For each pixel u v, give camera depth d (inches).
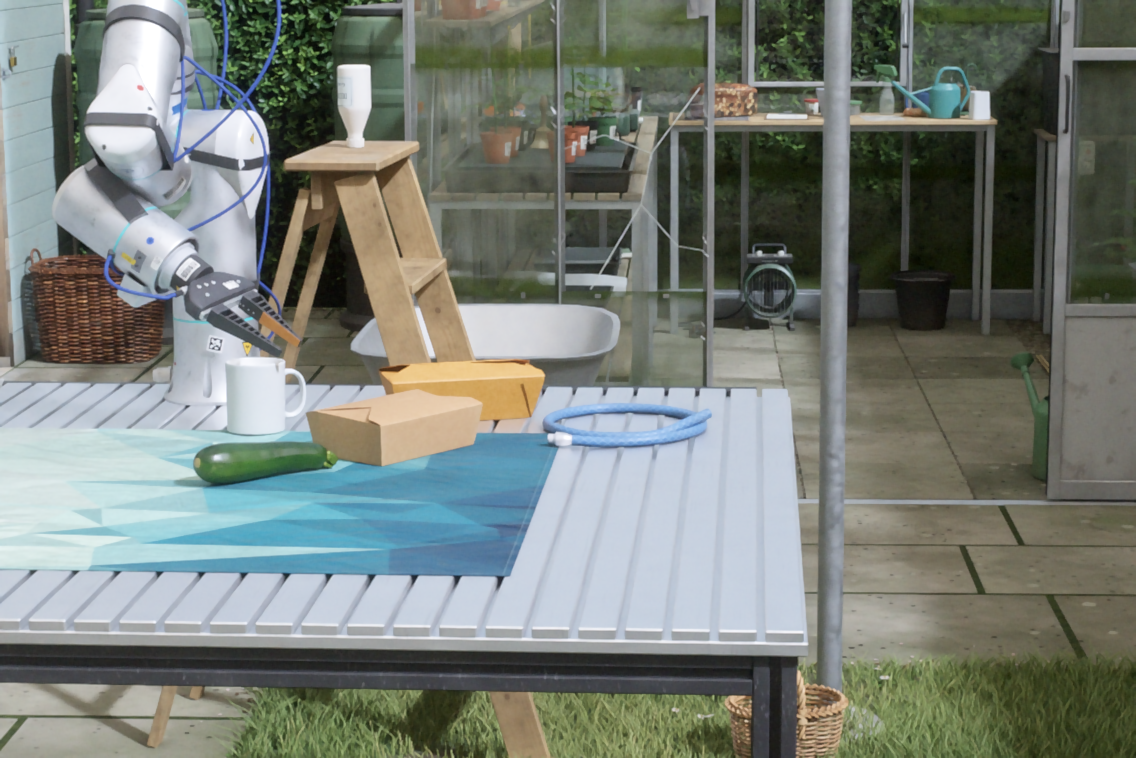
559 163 252.25
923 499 257.30
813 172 382.87
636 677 96.61
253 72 384.48
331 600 100.06
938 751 175.69
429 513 114.69
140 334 339.73
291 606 99.20
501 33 323.91
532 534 110.79
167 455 127.75
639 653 95.92
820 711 171.49
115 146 127.46
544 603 99.42
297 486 120.43
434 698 187.11
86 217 131.71
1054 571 227.78
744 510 115.13
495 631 96.19
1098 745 174.95
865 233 383.64
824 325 178.35
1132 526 244.76
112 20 130.12
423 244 184.29
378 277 170.64
